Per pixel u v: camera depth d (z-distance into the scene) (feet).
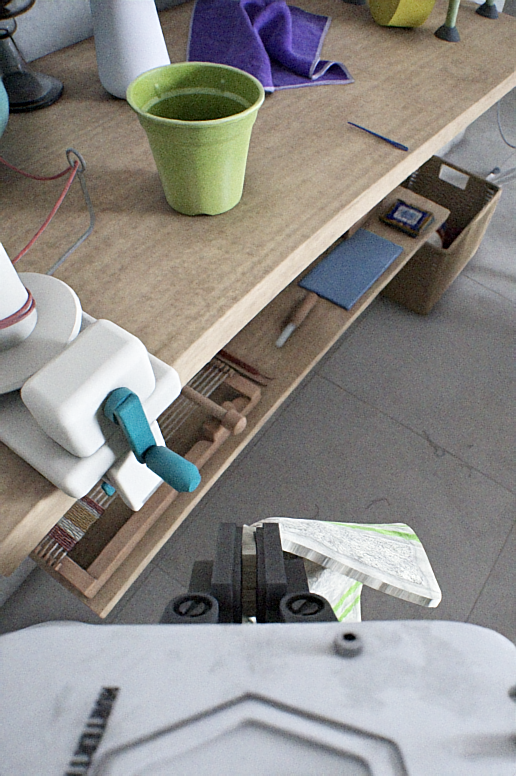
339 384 4.174
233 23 1.784
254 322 2.673
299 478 3.749
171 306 1.068
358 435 3.980
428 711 0.224
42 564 1.964
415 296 4.512
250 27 1.527
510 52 2.024
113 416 0.753
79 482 0.806
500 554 3.689
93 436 0.775
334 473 3.806
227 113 1.154
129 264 1.111
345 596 0.898
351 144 1.453
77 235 1.137
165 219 1.195
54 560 1.870
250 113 0.995
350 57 1.764
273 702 0.224
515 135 6.623
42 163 1.254
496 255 5.232
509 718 0.224
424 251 4.077
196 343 1.035
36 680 0.217
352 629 0.283
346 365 4.271
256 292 1.138
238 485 3.660
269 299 1.216
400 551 0.708
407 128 1.546
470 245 4.694
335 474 3.803
